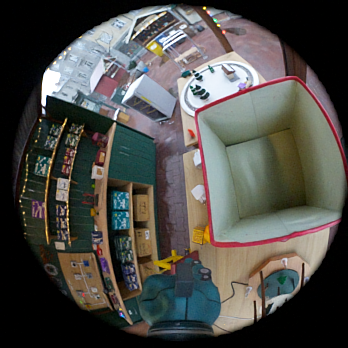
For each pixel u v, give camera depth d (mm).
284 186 292
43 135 892
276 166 311
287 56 107
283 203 291
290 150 276
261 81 475
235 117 262
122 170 1485
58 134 1020
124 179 1481
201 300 64
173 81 2401
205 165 219
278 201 304
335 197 76
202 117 269
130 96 1537
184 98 840
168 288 74
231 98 206
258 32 976
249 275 294
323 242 137
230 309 259
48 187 869
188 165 586
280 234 122
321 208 124
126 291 1035
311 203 191
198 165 523
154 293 74
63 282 547
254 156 355
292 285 133
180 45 2965
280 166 302
